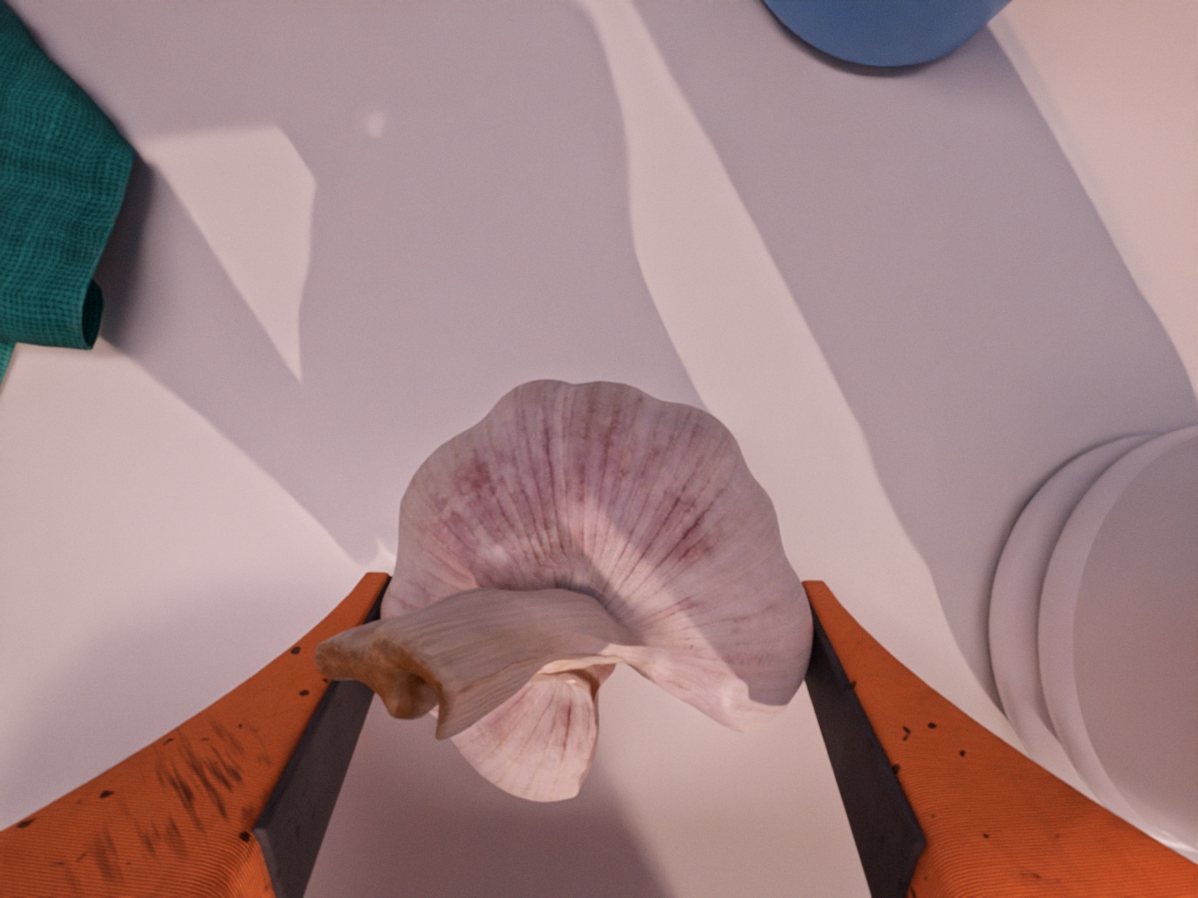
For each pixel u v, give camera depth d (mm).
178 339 124
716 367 129
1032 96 138
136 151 127
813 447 129
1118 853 63
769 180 133
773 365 130
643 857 120
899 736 80
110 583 119
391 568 122
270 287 126
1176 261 137
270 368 124
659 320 129
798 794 123
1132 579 93
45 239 108
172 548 121
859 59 130
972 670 127
